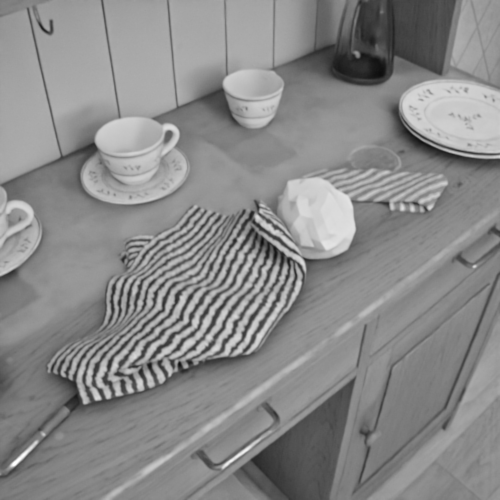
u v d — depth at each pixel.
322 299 0.641
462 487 1.373
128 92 0.853
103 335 0.575
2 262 0.670
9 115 0.749
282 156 0.832
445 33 0.954
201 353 0.551
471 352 1.211
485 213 0.741
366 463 1.136
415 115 0.867
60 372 0.550
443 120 0.869
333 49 1.075
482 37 1.509
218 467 0.613
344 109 0.922
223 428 0.550
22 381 0.567
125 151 0.800
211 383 0.566
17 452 0.501
